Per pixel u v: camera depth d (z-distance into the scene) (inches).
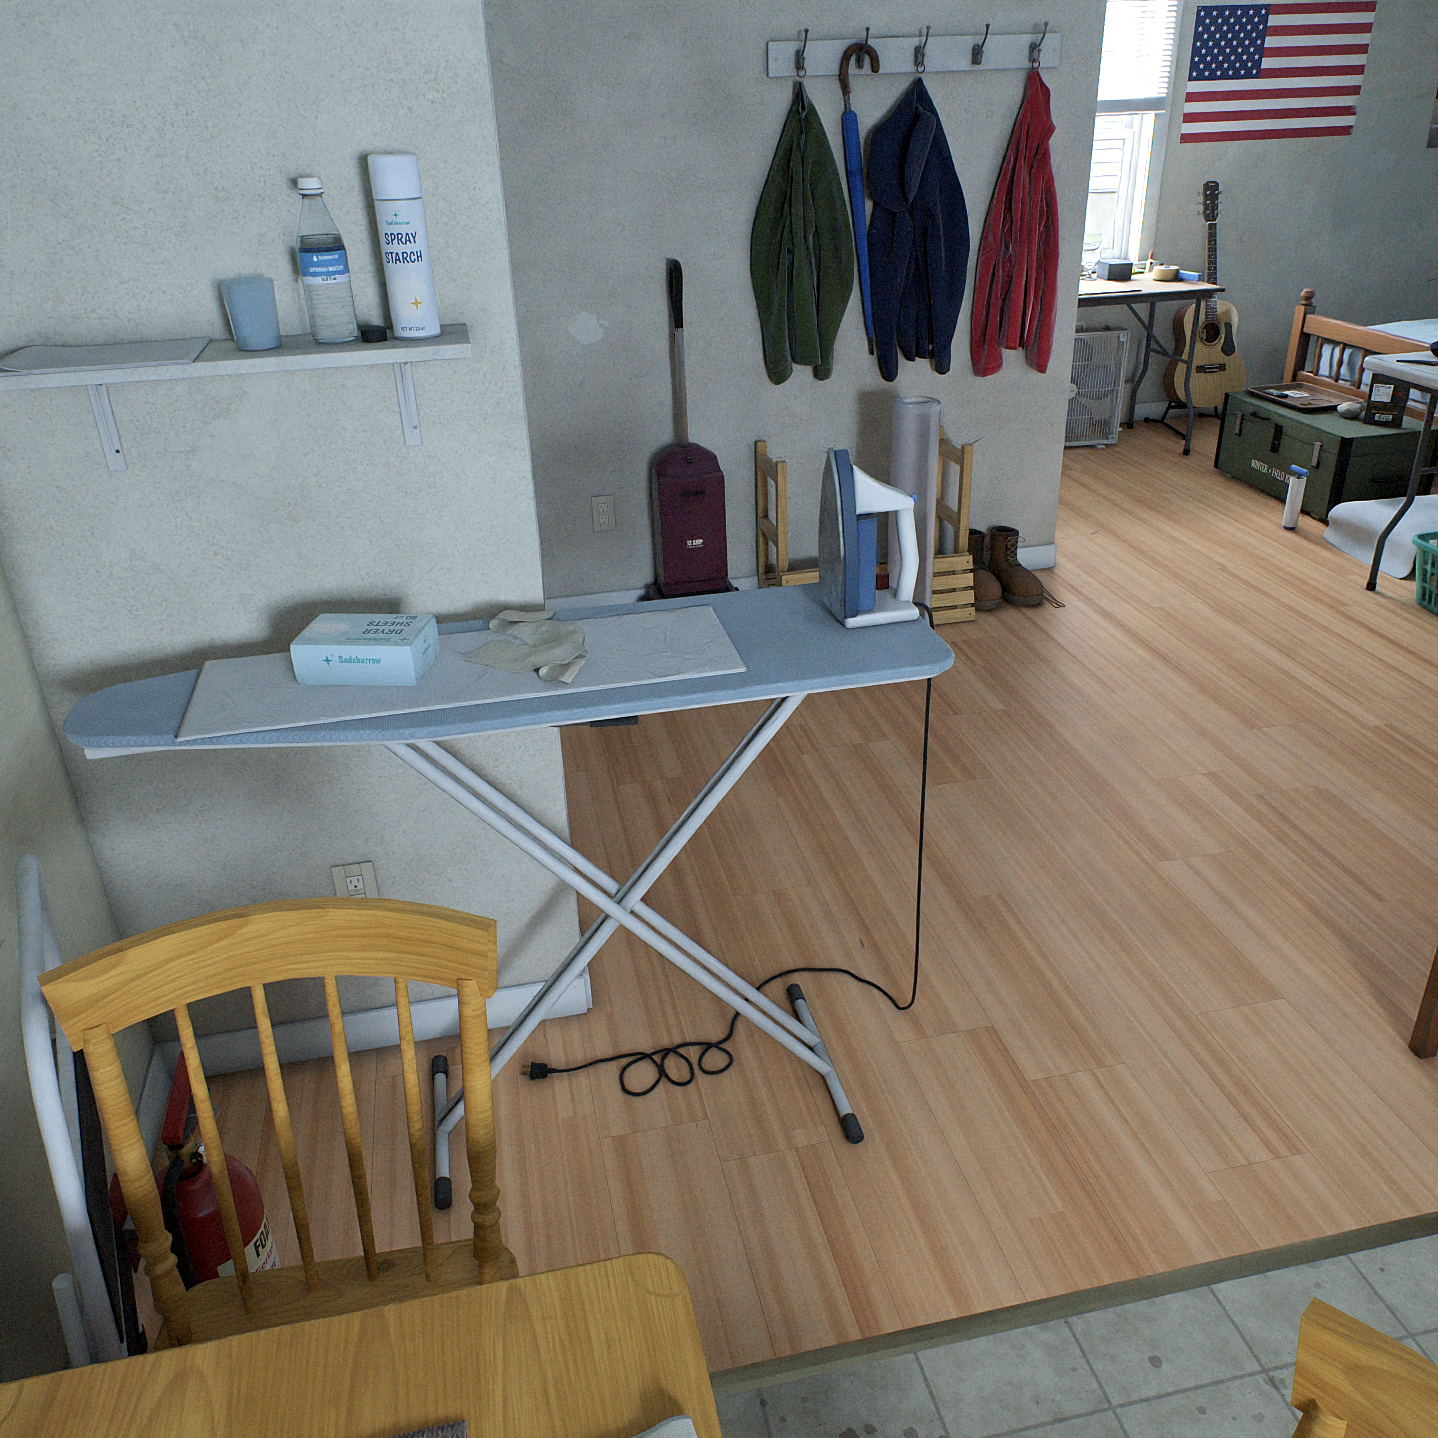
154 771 79.51
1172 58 218.71
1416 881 107.09
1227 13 217.95
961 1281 73.07
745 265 149.81
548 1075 89.30
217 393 70.29
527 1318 38.66
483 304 71.23
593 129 139.63
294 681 68.58
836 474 69.43
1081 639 154.51
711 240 147.68
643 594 165.49
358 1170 52.11
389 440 73.48
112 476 71.06
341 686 67.82
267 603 76.25
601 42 135.97
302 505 74.07
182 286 67.51
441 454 74.50
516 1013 93.79
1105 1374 67.62
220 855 83.15
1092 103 150.14
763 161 145.01
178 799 80.72
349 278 66.10
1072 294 160.27
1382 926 101.70
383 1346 37.96
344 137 66.02
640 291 148.53
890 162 143.43
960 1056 89.74
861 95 144.11
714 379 155.16
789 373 154.20
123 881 82.47
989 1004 94.64
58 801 75.89
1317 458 188.79
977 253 155.24
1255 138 228.89
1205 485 209.25
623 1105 86.45
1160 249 234.45
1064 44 146.44
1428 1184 78.35
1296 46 223.06
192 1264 60.96
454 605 78.88
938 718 136.79
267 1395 36.65
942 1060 89.43
